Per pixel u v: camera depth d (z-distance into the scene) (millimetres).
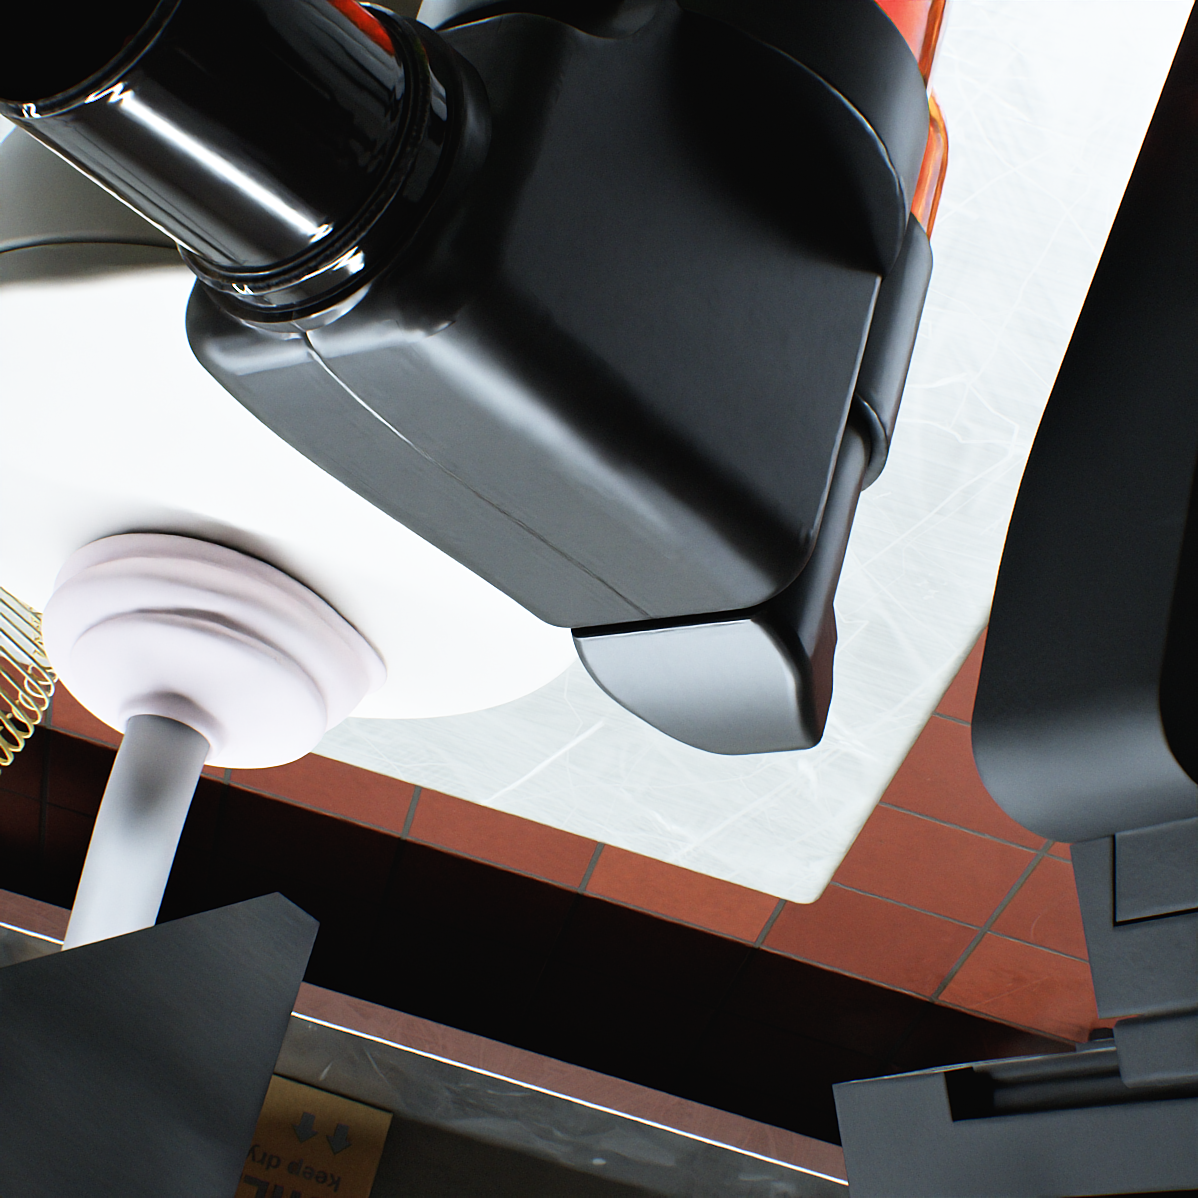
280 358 198
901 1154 239
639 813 553
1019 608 213
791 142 222
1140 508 205
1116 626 204
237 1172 71
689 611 222
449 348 193
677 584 218
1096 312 216
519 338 194
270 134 184
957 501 445
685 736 234
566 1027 2918
